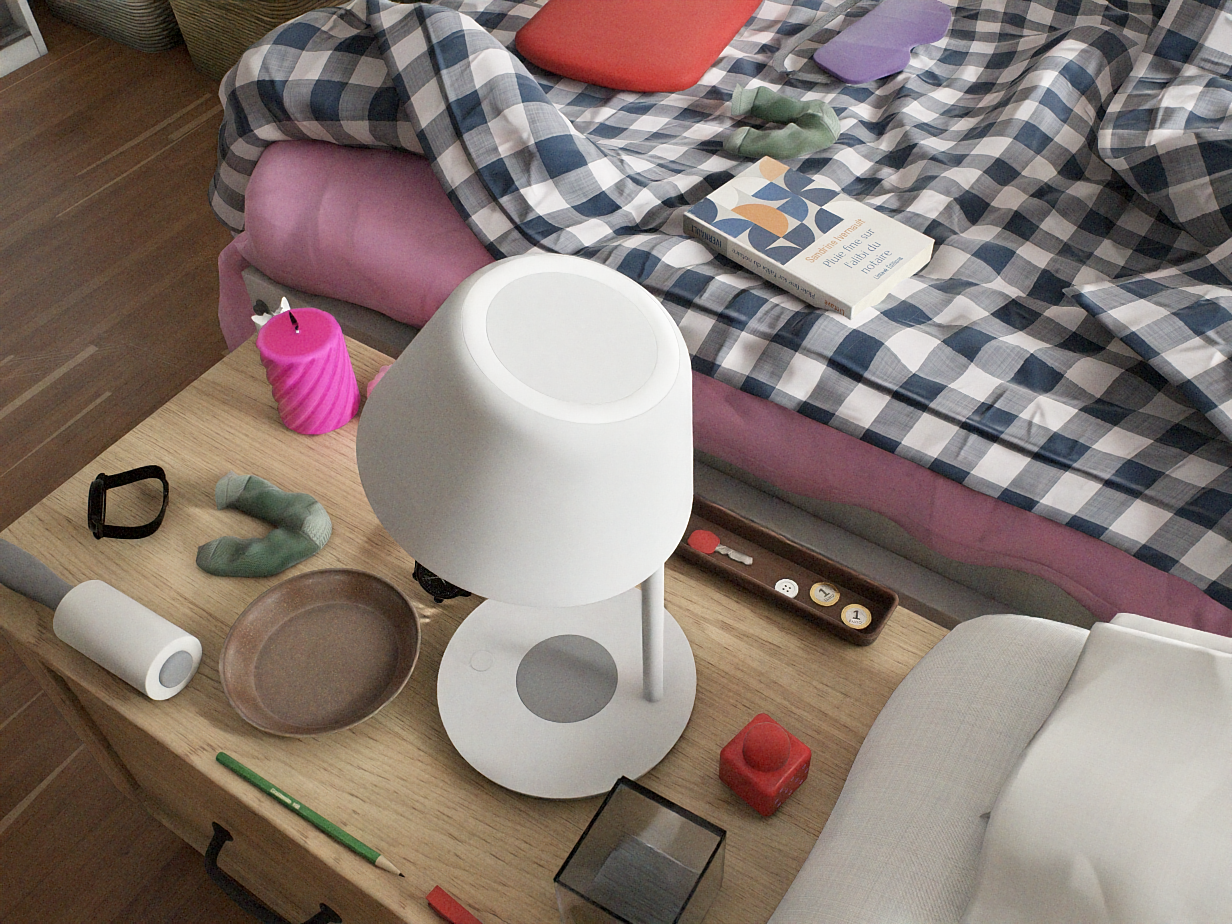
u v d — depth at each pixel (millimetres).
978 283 964
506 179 1037
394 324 1249
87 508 1016
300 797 832
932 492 913
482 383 579
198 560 968
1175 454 852
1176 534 824
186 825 1173
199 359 1803
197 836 1165
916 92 1161
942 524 925
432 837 810
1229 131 928
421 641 916
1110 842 589
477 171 1043
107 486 1002
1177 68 1075
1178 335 865
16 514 1609
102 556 981
